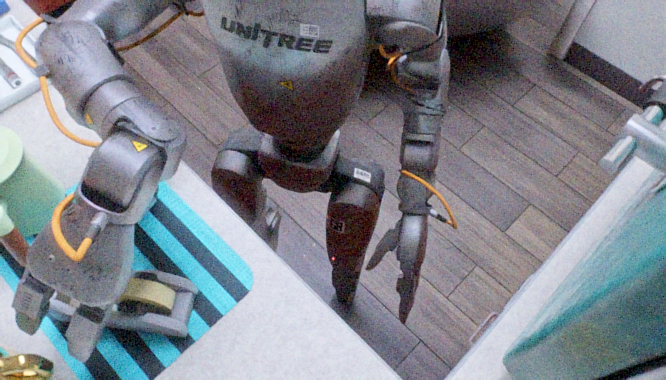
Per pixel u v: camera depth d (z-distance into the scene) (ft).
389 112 6.198
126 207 1.447
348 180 2.980
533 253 5.286
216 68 6.519
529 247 5.320
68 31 1.637
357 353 1.853
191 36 6.801
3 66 2.447
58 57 1.592
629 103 6.323
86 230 1.430
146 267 2.003
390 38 1.956
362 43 1.950
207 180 5.676
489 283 5.115
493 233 5.396
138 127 1.502
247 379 1.802
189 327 1.887
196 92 6.314
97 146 1.418
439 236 5.369
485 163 5.842
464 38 6.860
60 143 2.300
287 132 2.514
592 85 6.463
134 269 1.998
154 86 6.353
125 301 1.770
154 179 1.435
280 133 2.547
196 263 2.015
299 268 5.167
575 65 6.578
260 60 2.048
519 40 6.850
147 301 1.737
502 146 5.966
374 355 1.850
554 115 6.210
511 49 6.763
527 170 5.802
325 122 2.365
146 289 1.723
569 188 5.690
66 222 1.434
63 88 1.559
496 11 5.911
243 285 1.972
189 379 1.799
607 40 6.077
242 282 1.978
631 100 6.305
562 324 1.299
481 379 1.813
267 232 3.952
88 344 1.572
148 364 1.819
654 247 0.975
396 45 2.104
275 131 2.546
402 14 1.836
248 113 2.495
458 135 6.038
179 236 2.072
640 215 1.444
